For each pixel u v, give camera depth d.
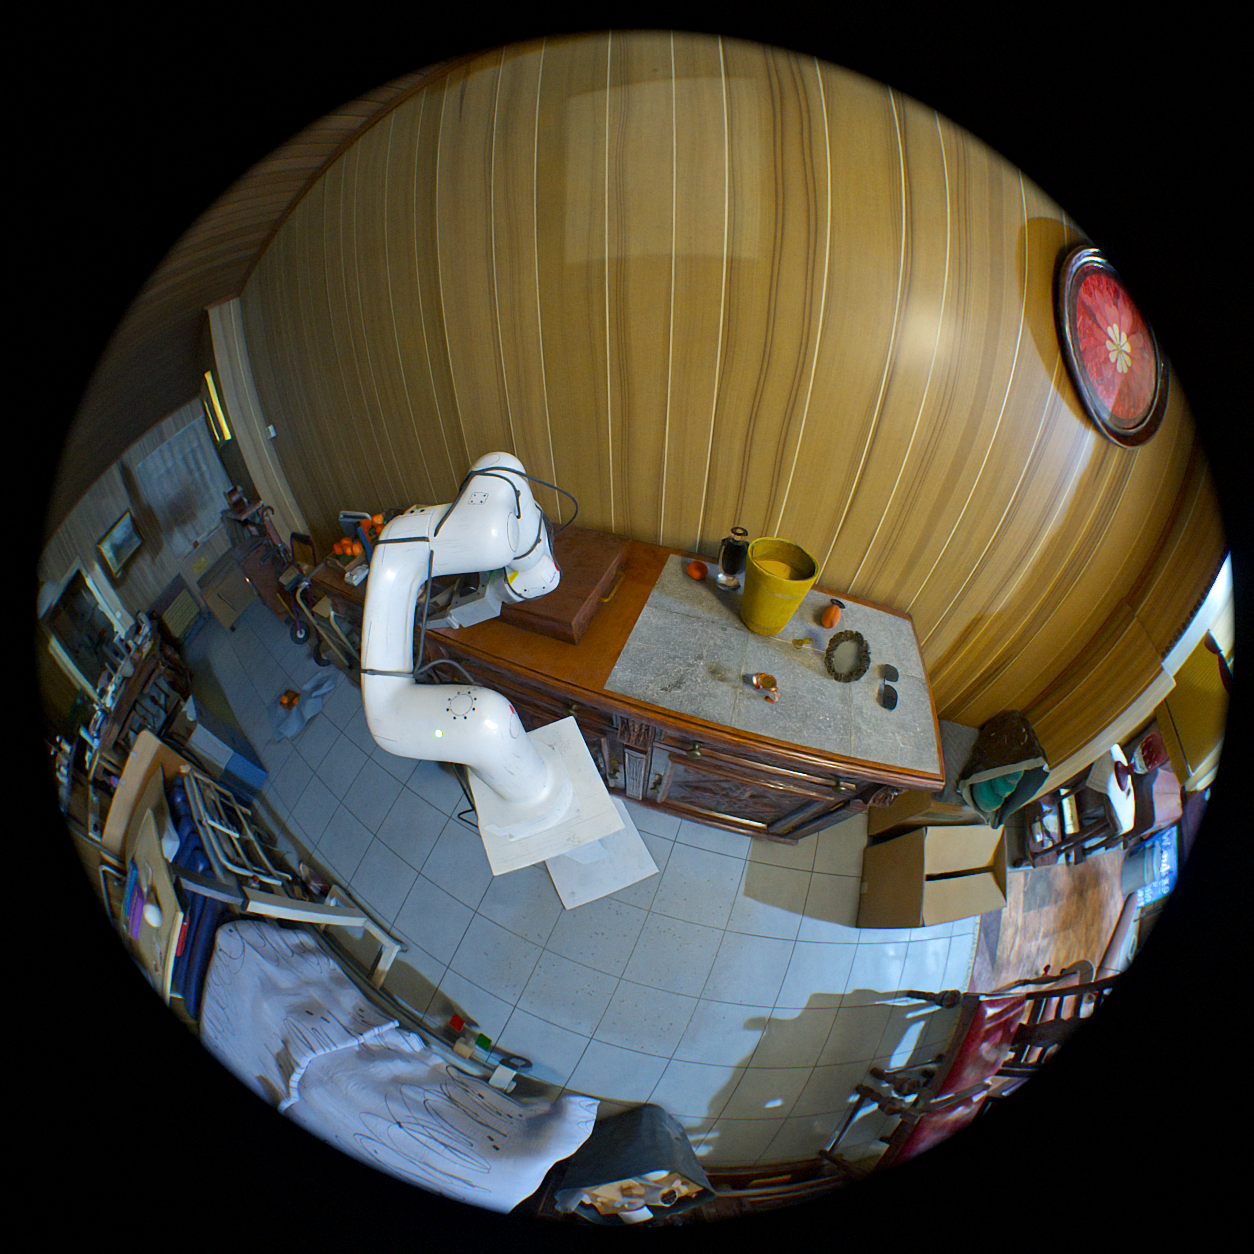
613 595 0.796
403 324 0.615
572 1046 0.556
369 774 1.263
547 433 0.814
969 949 0.527
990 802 0.600
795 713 0.578
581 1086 0.411
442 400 0.808
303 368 0.766
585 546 0.819
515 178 0.260
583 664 0.659
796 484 0.693
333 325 0.605
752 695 0.608
